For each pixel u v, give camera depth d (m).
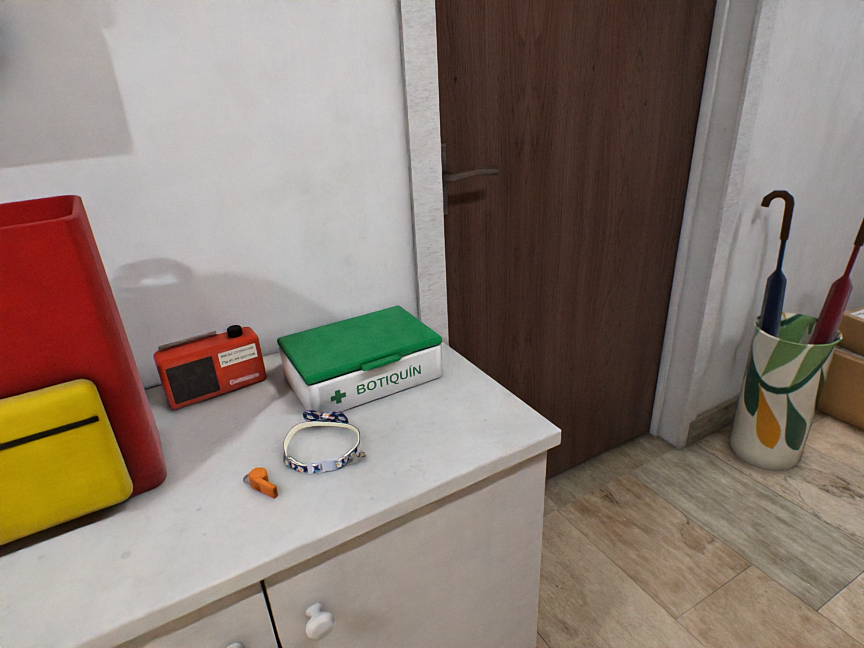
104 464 0.598
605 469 1.798
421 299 1.107
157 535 0.611
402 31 0.896
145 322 0.872
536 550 0.842
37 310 0.544
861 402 1.889
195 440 0.763
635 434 1.918
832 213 1.824
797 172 1.633
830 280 1.993
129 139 0.772
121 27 0.723
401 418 0.785
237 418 0.806
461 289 1.301
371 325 0.892
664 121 1.433
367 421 0.783
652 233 1.572
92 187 0.771
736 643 1.258
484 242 1.285
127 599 0.538
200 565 0.571
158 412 0.831
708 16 1.376
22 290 0.532
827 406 1.988
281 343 0.853
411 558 0.704
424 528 0.695
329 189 0.942
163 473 0.683
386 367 0.813
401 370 0.829
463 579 0.776
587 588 1.406
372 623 0.712
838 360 1.914
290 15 0.816
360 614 0.694
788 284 1.851
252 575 0.570
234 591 0.566
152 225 0.827
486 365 1.434
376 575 0.682
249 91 0.826
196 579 0.555
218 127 0.823
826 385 1.971
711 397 1.870
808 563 1.439
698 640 1.269
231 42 0.791
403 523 0.672
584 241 1.447
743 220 1.585
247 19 0.791
